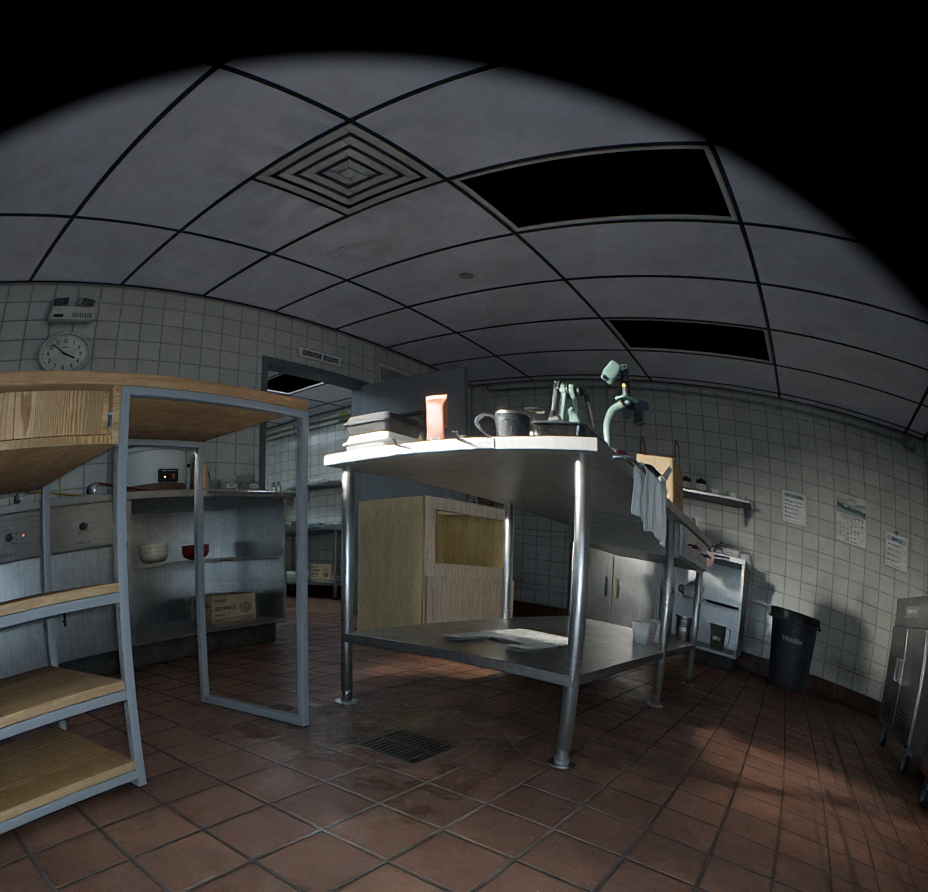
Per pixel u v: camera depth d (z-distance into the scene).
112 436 0.840
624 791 1.228
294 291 2.253
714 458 2.987
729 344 1.811
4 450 0.682
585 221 1.074
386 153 0.812
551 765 1.360
